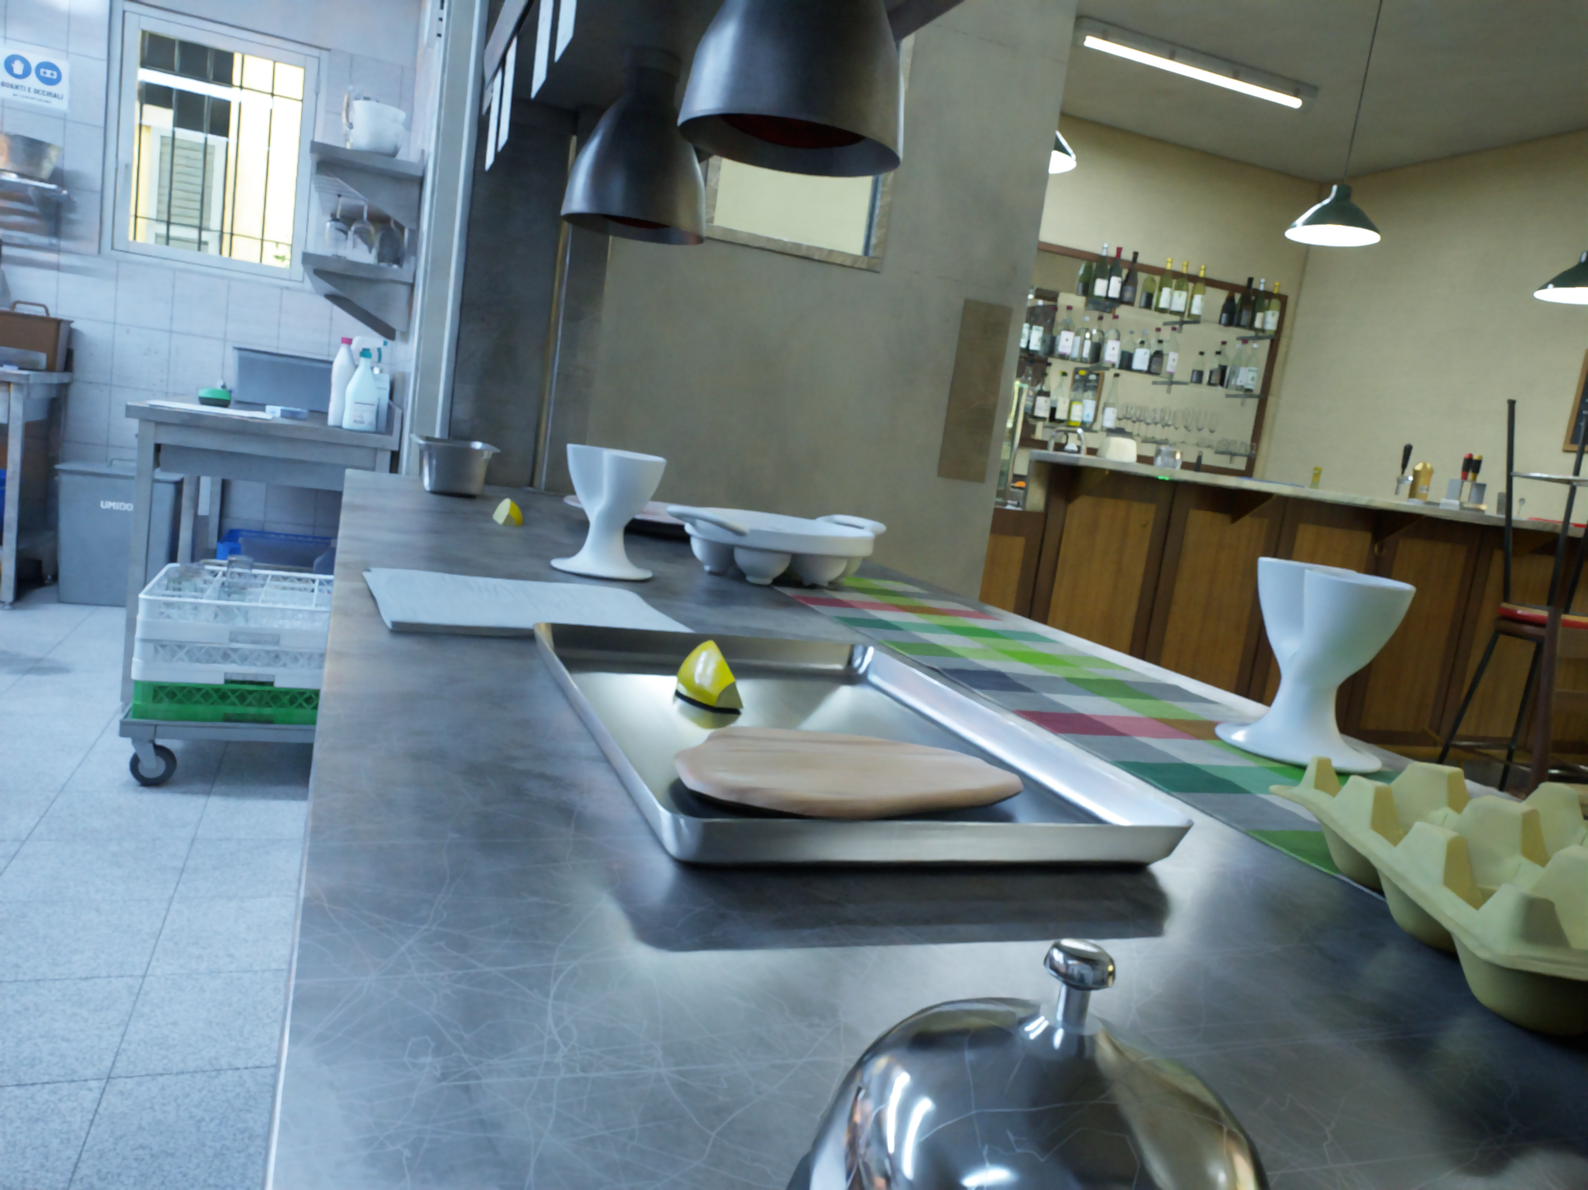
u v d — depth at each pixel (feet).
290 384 14.086
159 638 8.881
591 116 5.392
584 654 2.049
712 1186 0.698
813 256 6.429
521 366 5.686
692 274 6.225
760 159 3.203
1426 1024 1.068
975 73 6.589
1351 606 1.923
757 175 18.447
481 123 5.437
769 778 1.413
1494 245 18.767
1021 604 12.721
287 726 9.266
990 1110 0.571
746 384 6.435
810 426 6.609
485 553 3.268
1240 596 13.731
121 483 14.740
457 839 1.173
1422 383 19.769
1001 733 1.776
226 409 11.119
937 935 1.104
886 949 1.057
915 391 6.796
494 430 5.693
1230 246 21.774
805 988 0.961
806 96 2.661
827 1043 0.879
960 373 6.876
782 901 1.132
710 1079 0.809
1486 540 14.974
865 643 2.671
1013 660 2.702
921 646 2.709
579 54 4.626
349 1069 0.764
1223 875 1.399
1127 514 12.976
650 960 0.972
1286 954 1.183
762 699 1.940
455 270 5.619
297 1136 0.692
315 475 11.358
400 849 1.129
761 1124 0.766
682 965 0.971
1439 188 19.813
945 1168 0.553
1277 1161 0.812
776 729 1.637
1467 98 16.943
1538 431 17.804
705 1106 0.777
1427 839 1.174
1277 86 17.036
